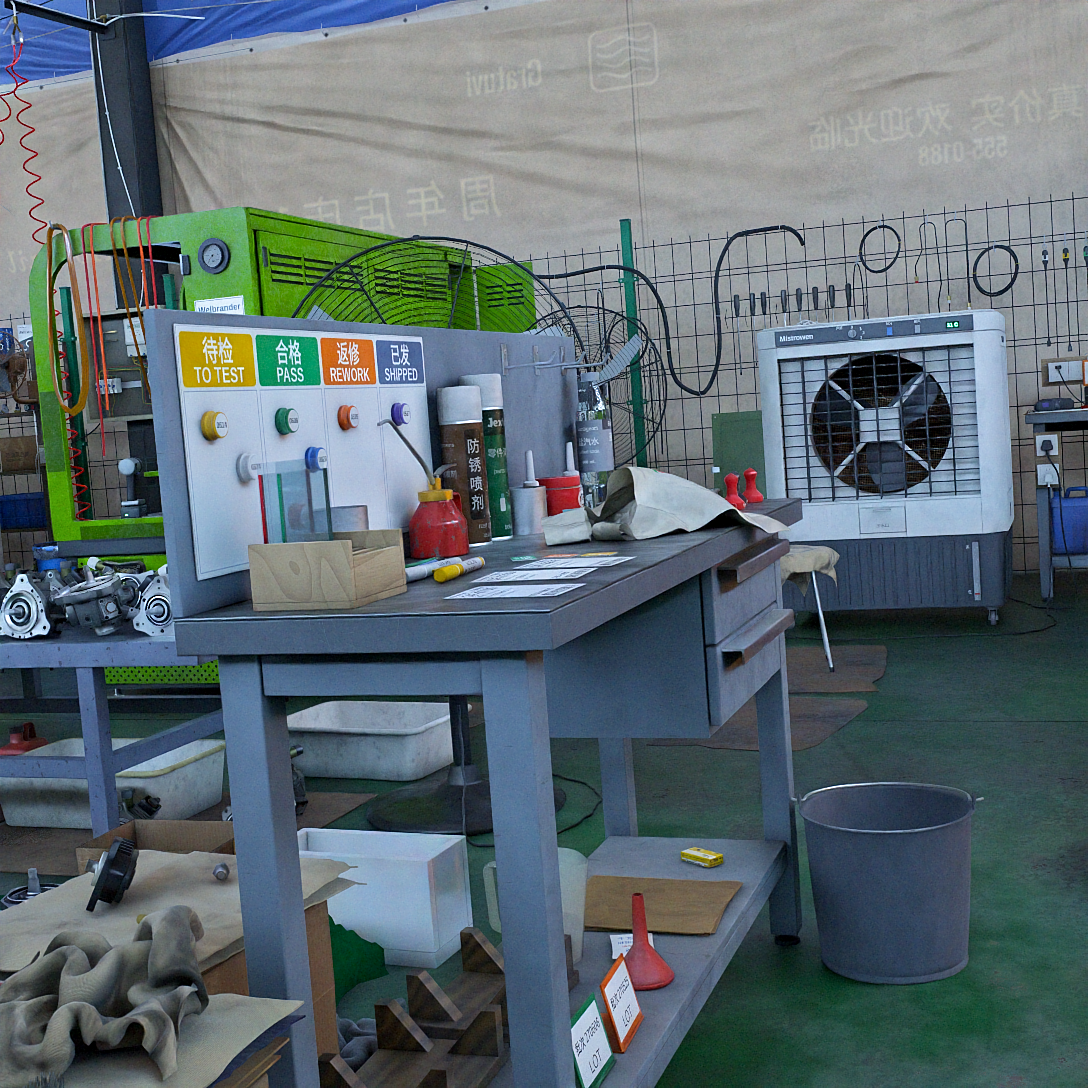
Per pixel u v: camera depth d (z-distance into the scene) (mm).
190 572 1559
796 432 6136
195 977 1428
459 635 1437
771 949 2657
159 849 3029
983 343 5813
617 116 7955
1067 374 6864
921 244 7027
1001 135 7323
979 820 3341
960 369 5835
